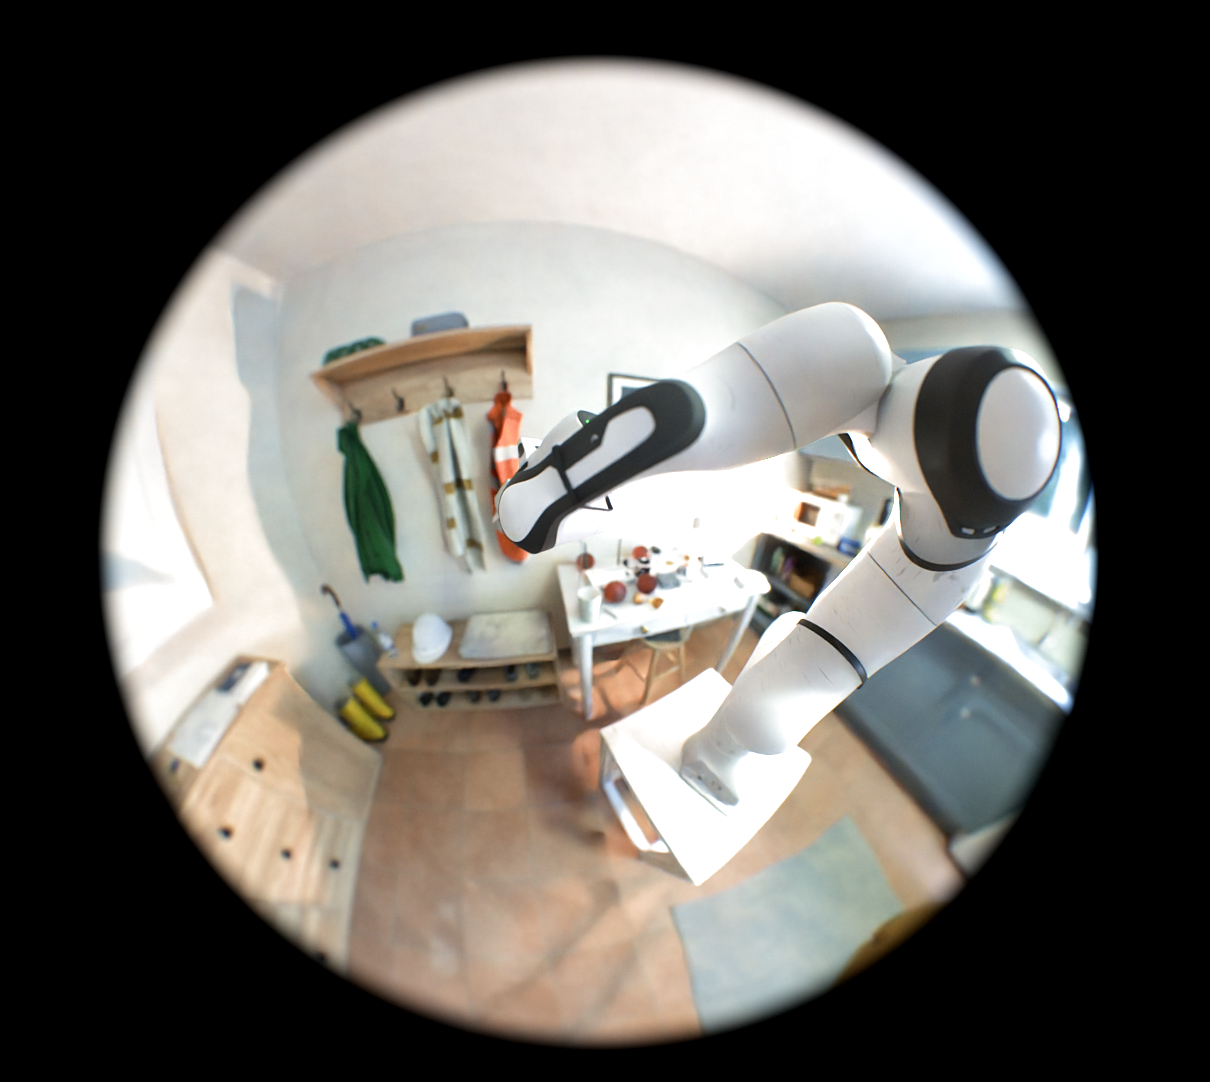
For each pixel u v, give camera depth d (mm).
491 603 1171
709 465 164
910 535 90
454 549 875
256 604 379
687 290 695
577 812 617
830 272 355
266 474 429
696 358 874
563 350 756
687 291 698
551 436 284
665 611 798
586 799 672
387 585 964
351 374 480
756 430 129
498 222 377
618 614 789
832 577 916
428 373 639
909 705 398
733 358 117
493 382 735
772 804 237
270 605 453
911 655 453
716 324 800
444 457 729
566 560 1175
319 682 635
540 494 208
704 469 172
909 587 89
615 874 380
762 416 121
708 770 301
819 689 145
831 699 137
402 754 699
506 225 396
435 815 493
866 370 66
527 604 1228
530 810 608
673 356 854
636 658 1467
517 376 749
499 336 573
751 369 109
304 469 590
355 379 528
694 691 543
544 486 204
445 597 1086
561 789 710
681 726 452
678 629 1102
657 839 498
